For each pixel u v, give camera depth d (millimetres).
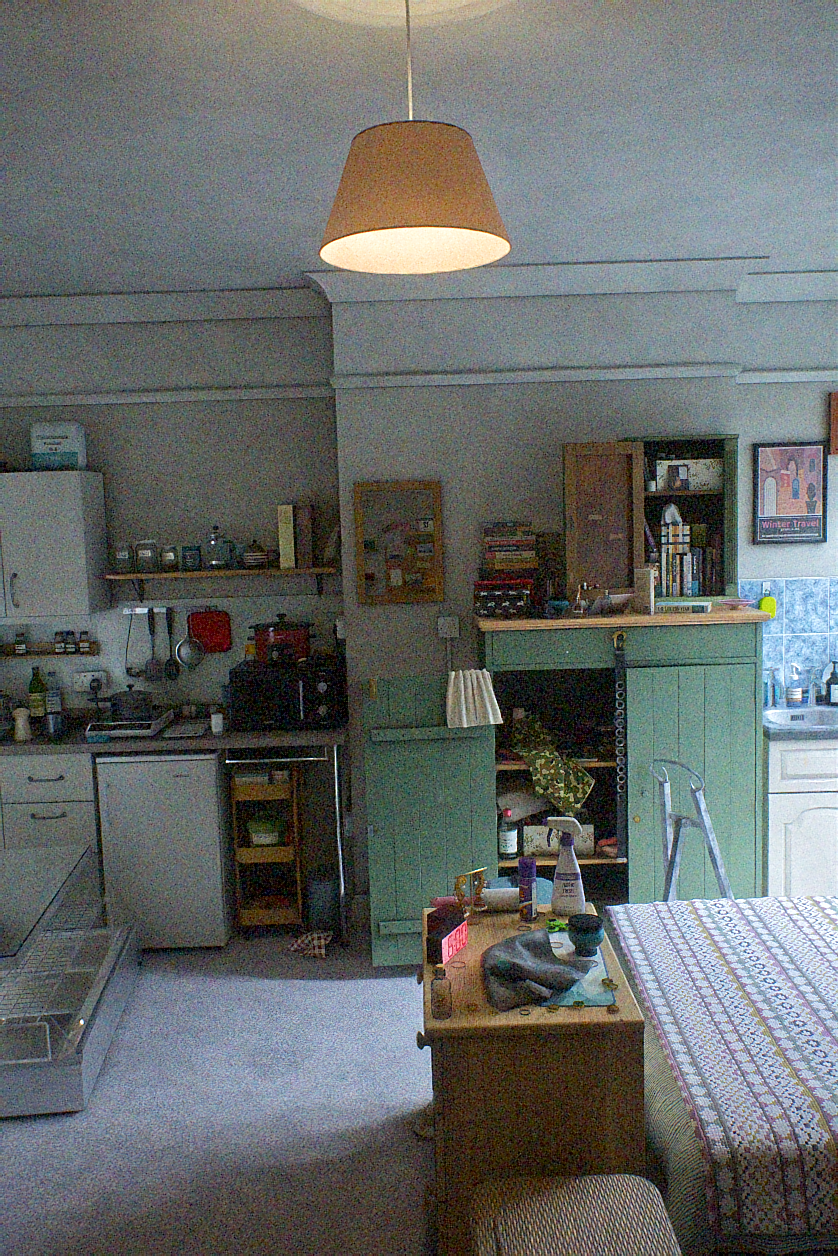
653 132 2728
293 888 4622
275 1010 3796
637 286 4246
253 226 3491
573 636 3909
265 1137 3022
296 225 3495
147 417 4593
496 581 4150
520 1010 2015
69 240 3591
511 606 4083
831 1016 2416
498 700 4403
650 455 4319
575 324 4276
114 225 3426
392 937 3977
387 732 3874
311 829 4800
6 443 4602
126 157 2789
